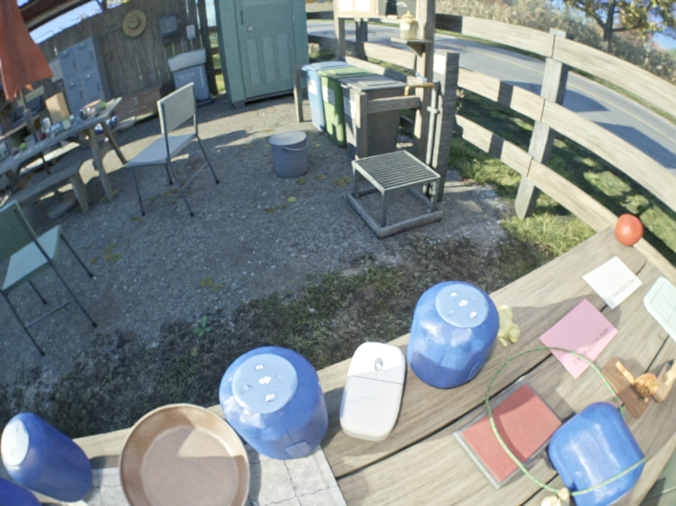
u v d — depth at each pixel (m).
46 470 0.154
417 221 1.898
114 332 1.381
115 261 1.783
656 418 0.248
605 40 9.118
